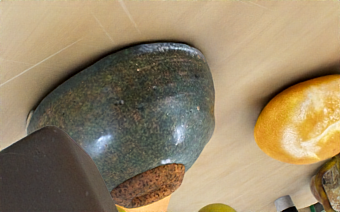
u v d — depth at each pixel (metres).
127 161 0.426
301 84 0.575
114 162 0.425
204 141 0.462
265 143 0.598
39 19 0.372
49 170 0.111
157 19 0.417
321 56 0.560
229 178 0.774
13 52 0.391
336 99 0.568
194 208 0.834
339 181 0.859
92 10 0.383
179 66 0.437
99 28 0.402
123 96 0.419
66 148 0.113
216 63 0.501
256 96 0.586
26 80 0.424
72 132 0.423
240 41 0.483
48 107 0.431
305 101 0.562
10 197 0.111
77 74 0.423
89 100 0.419
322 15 0.494
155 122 0.423
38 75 0.424
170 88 0.429
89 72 0.422
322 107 0.565
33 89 0.437
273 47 0.512
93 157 0.424
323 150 0.581
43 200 0.110
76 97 0.421
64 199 0.109
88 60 0.430
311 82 0.575
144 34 0.427
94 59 0.432
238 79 0.540
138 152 0.425
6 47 0.384
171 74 0.432
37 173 0.111
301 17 0.484
